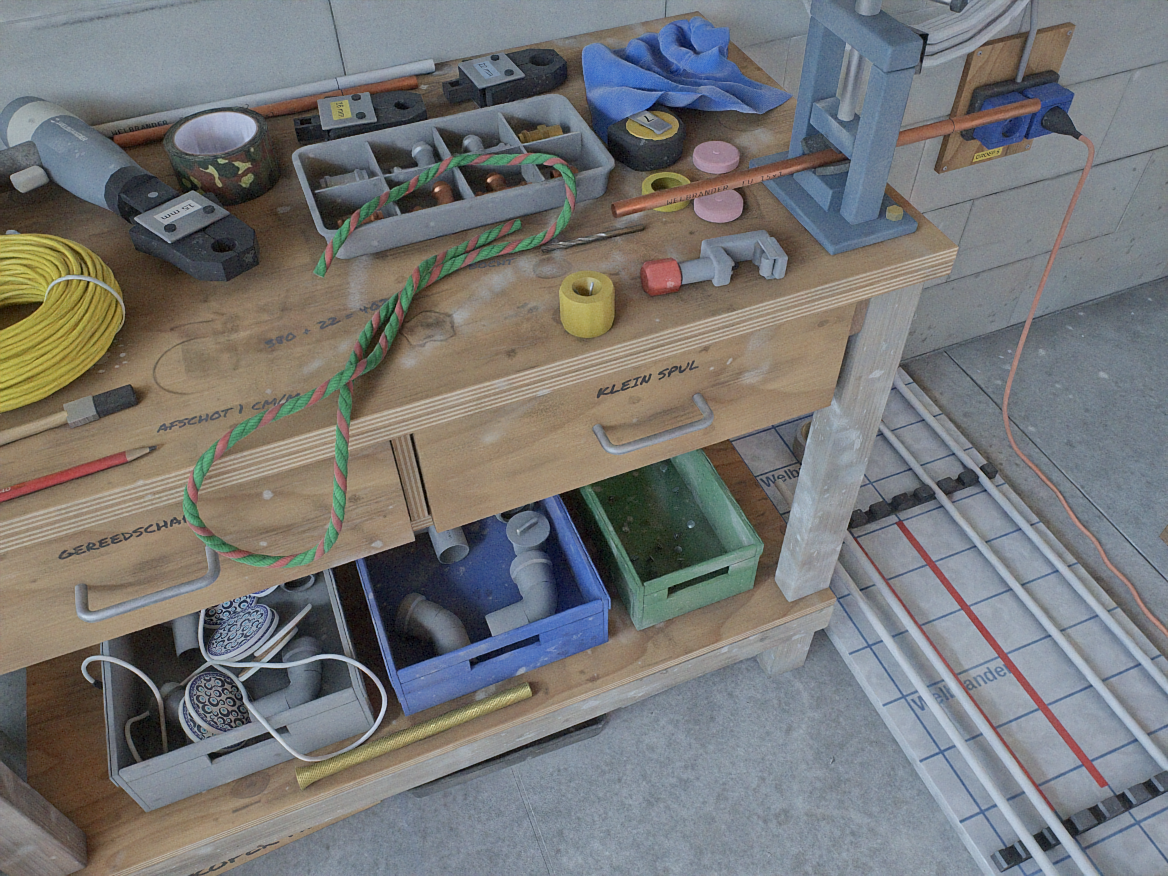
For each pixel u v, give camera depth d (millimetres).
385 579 1429
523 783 1476
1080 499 1832
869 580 1680
